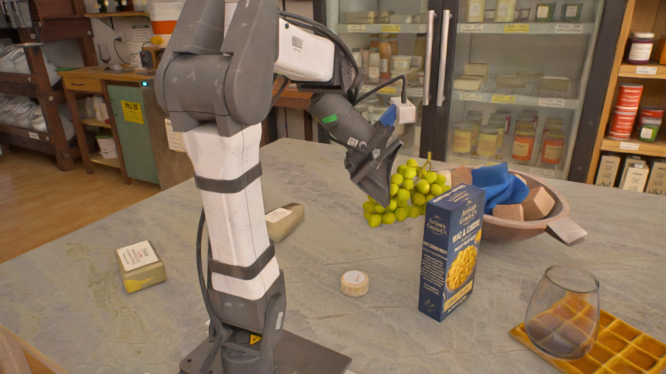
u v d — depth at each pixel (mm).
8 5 2849
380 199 664
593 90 1322
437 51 1520
